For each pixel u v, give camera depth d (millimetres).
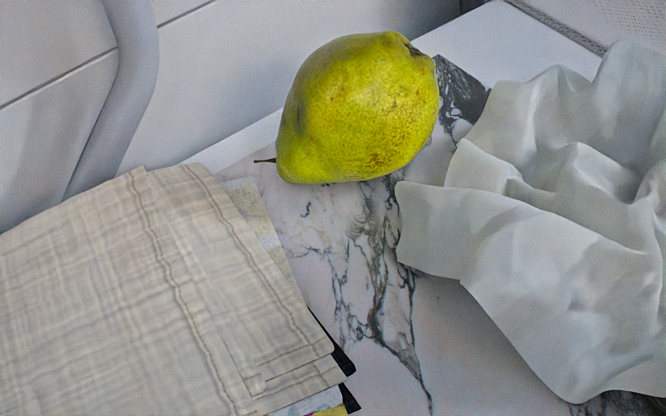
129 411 327
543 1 505
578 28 480
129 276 379
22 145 458
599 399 315
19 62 429
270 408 326
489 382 330
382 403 332
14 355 357
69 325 364
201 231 398
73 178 458
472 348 342
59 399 336
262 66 521
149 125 499
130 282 376
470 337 346
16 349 359
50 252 396
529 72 463
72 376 344
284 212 416
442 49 490
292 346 348
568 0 502
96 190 414
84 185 455
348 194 417
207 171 431
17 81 434
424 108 382
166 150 517
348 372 342
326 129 380
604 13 487
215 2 477
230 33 494
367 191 416
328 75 374
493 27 498
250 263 384
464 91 458
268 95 537
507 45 483
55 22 428
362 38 379
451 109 449
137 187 412
